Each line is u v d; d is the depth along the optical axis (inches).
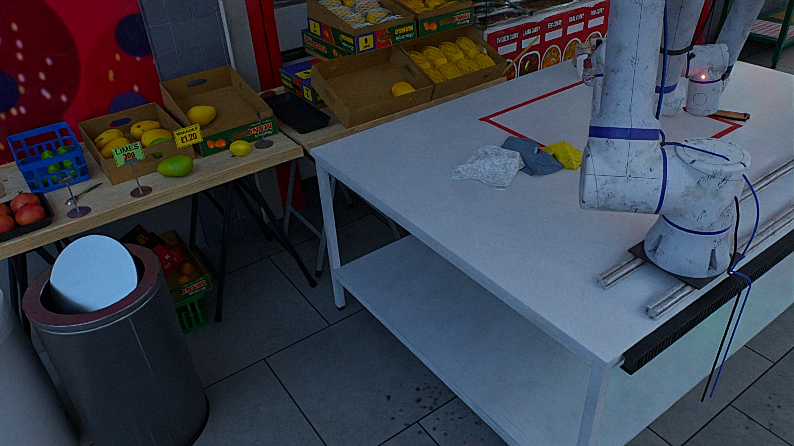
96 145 89.72
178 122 93.05
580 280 59.25
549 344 80.66
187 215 114.41
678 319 54.33
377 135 88.22
